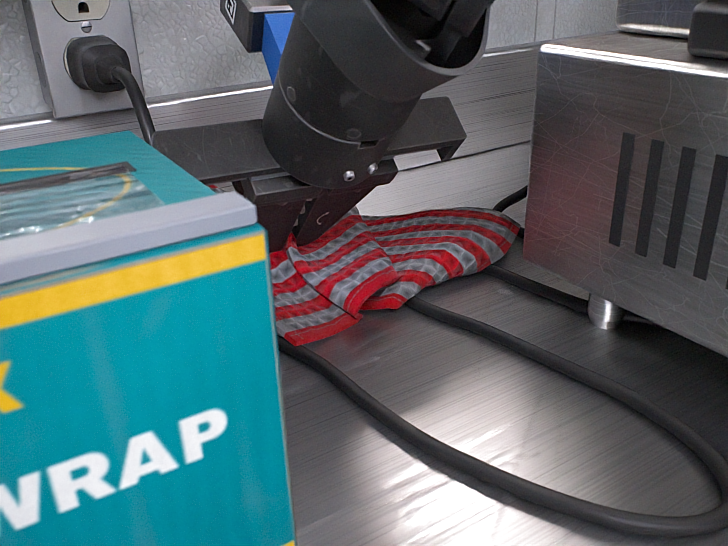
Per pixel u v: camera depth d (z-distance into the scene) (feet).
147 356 0.597
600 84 0.984
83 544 0.631
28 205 0.681
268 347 0.659
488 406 1.021
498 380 1.079
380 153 1.005
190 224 0.581
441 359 1.137
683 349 1.140
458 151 2.104
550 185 1.113
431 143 1.137
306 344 1.192
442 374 1.098
